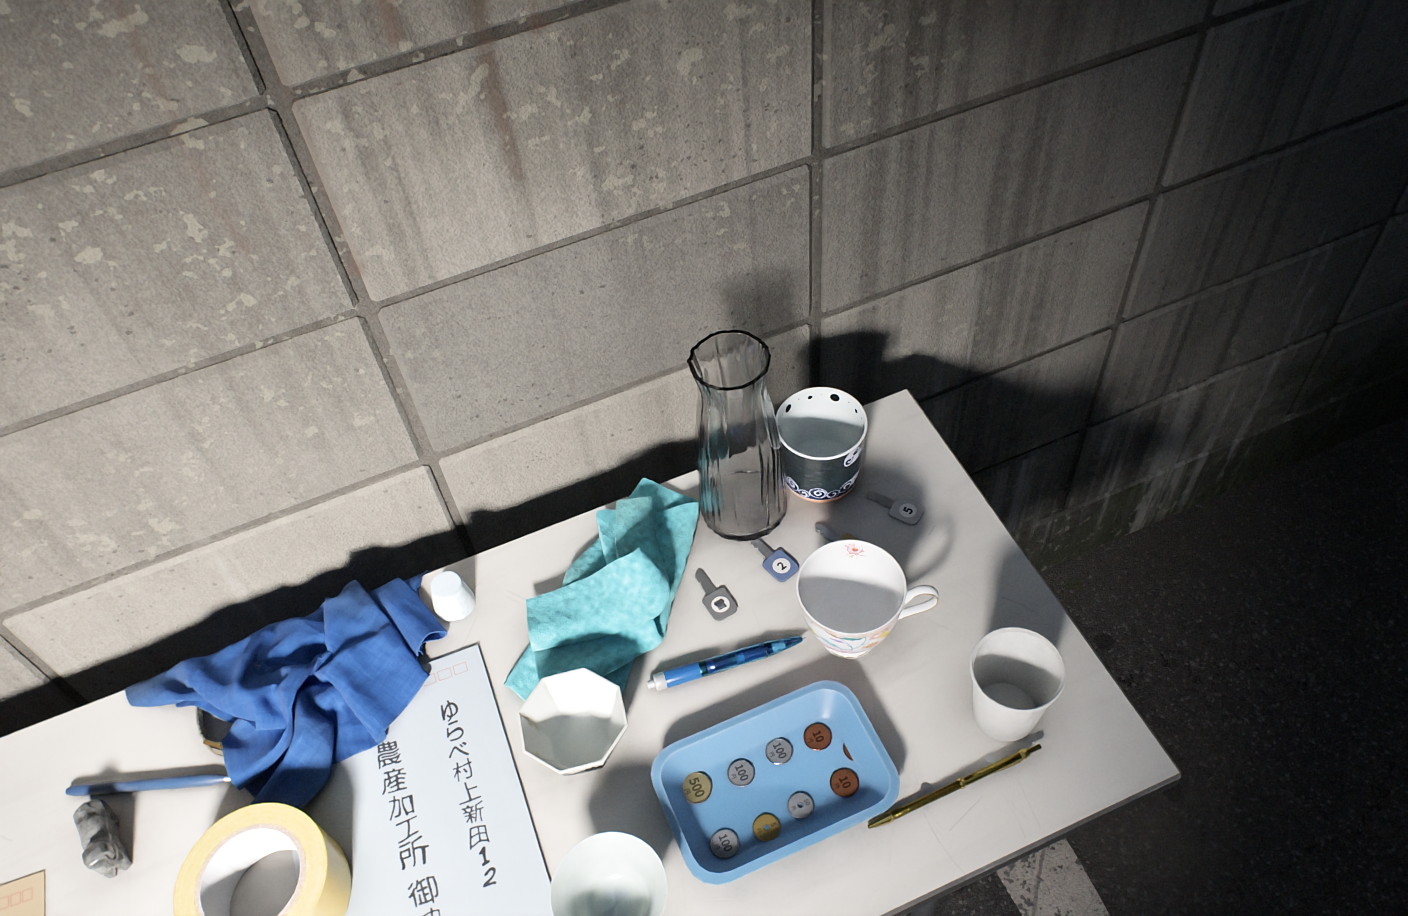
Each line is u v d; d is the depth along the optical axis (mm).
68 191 775
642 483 1139
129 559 1044
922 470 1133
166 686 1036
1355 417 1914
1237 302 1491
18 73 709
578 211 959
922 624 1035
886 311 1217
